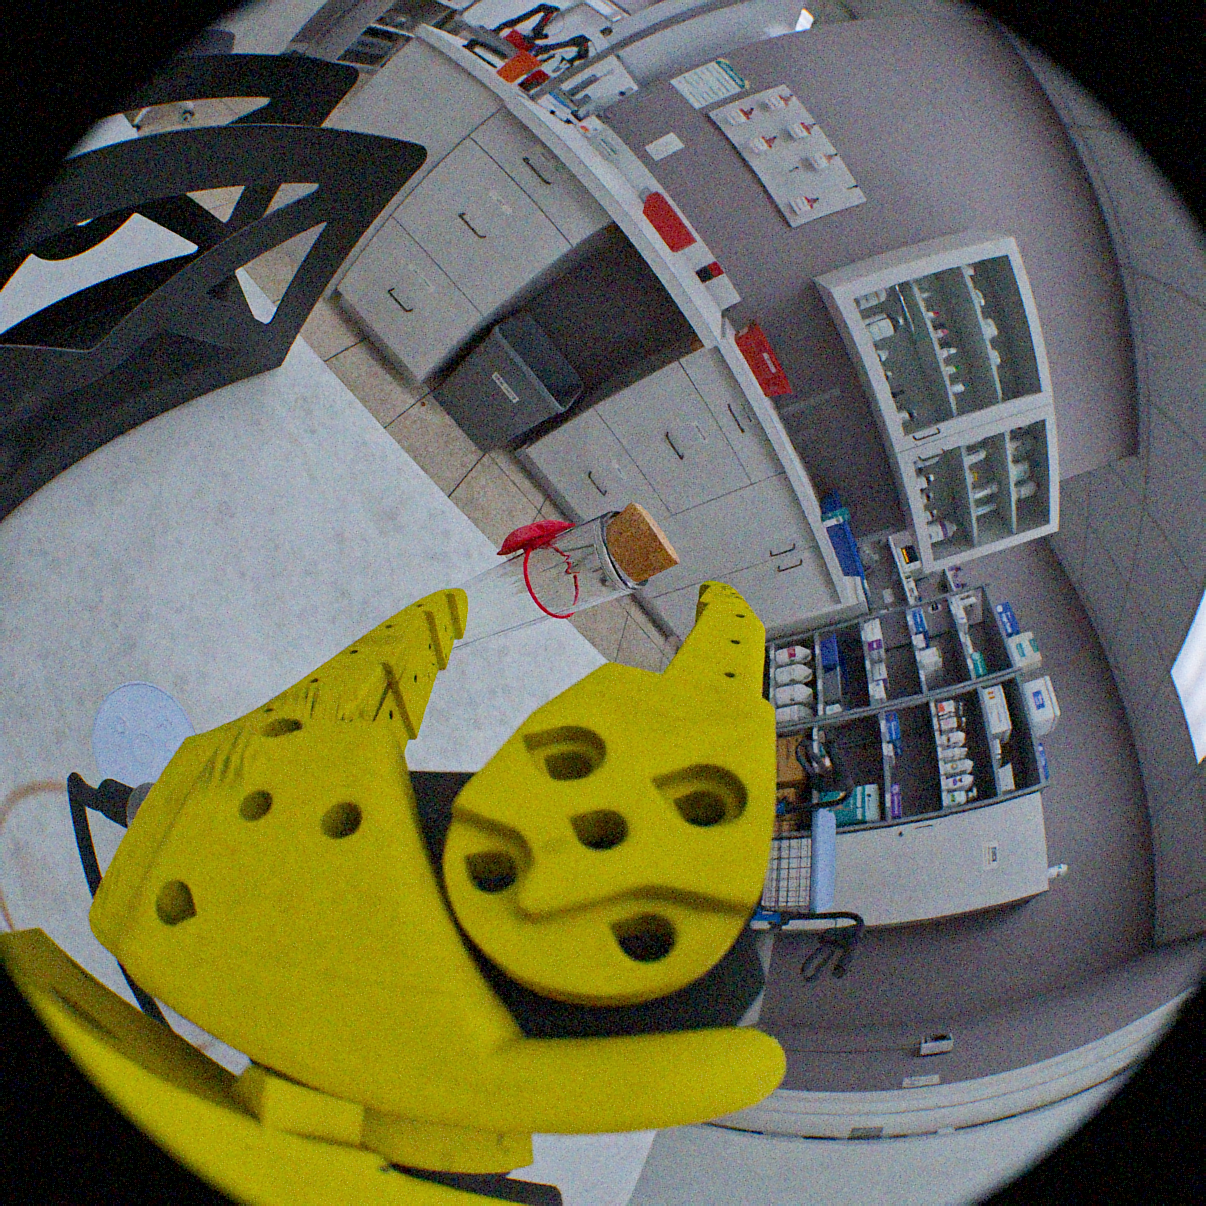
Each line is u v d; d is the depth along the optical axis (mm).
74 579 62
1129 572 1261
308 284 100
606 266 1287
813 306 1217
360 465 166
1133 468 990
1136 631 1244
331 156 52
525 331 1370
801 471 1473
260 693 114
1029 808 1419
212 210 618
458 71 477
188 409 102
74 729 54
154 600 88
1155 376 551
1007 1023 653
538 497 1741
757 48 493
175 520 97
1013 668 1928
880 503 1709
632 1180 116
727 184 965
